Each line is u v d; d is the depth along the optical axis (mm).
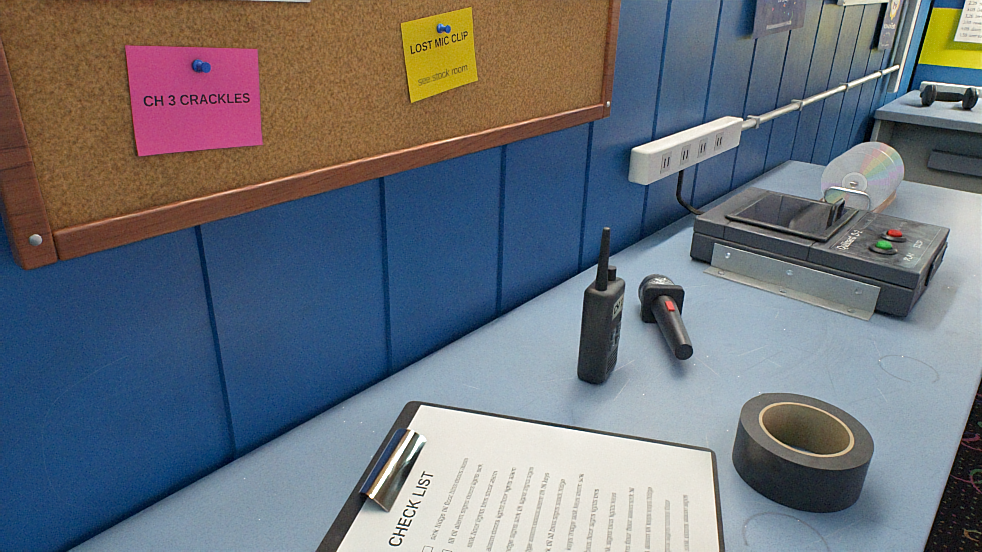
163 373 580
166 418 595
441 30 671
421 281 803
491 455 650
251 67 534
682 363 822
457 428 686
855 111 2215
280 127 570
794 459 589
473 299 893
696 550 549
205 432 630
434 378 778
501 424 694
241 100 536
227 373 630
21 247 442
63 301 502
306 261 664
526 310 938
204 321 603
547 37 815
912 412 741
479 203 846
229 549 545
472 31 713
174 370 587
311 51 573
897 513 600
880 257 948
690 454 659
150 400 578
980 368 829
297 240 649
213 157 532
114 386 550
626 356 833
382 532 558
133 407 568
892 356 849
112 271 523
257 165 564
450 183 794
